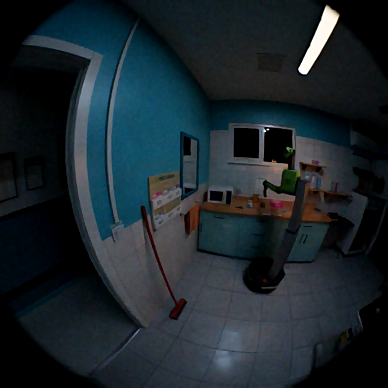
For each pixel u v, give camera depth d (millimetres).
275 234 1494
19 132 330
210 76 1233
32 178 583
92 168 434
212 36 558
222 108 1954
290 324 528
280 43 431
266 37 427
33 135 512
